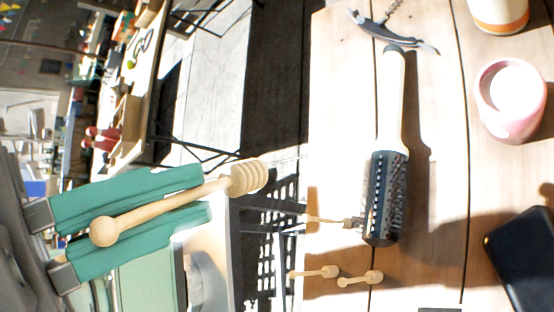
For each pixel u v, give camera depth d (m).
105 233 0.091
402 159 0.326
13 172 0.077
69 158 5.539
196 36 2.064
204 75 1.984
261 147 1.597
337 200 0.452
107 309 0.550
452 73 0.290
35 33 4.124
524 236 0.255
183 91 2.247
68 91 5.458
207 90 1.961
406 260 0.385
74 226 0.092
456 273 0.337
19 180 0.088
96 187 0.093
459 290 0.337
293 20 1.295
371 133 0.393
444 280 0.350
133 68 1.217
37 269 0.079
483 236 0.307
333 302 0.481
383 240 0.345
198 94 2.060
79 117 5.757
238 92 1.697
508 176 0.273
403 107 0.350
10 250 0.068
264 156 1.587
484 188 0.297
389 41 0.332
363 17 0.355
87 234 0.114
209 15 1.901
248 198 0.673
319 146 0.462
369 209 0.351
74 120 5.414
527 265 0.256
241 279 0.668
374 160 0.342
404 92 0.344
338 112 0.426
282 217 1.541
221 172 0.151
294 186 1.457
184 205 0.133
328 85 0.429
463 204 0.319
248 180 0.152
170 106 2.448
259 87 1.554
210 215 0.134
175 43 2.380
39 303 0.081
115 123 1.202
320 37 0.421
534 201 0.256
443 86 0.303
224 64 1.786
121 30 1.157
